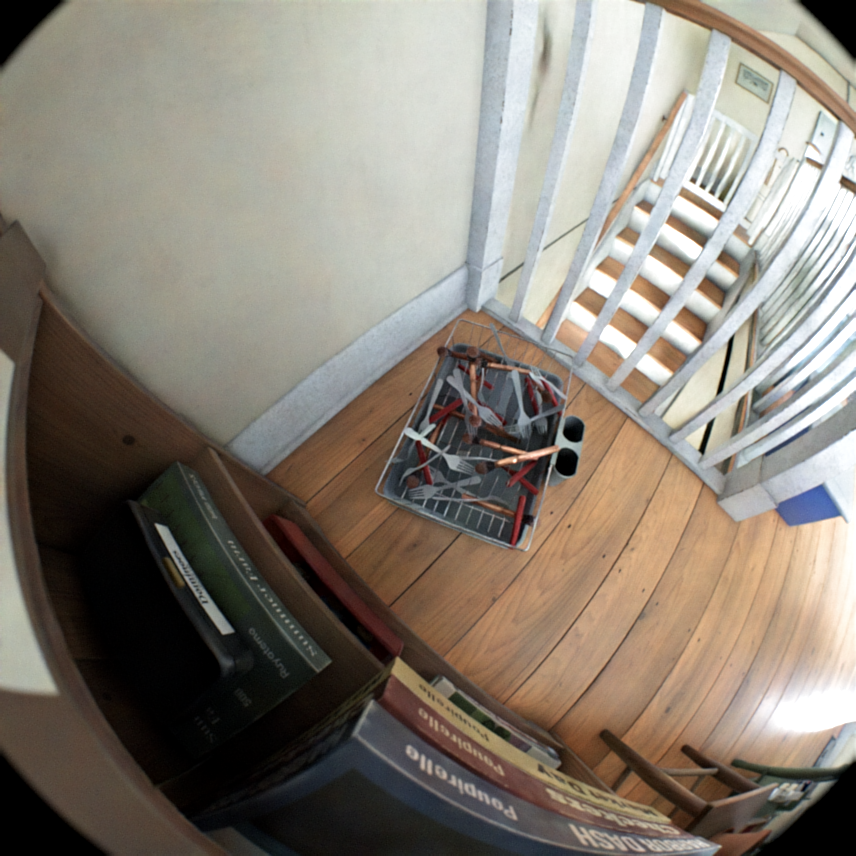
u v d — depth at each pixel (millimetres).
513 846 54
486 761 135
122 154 168
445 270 791
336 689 230
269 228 385
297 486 699
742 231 1535
